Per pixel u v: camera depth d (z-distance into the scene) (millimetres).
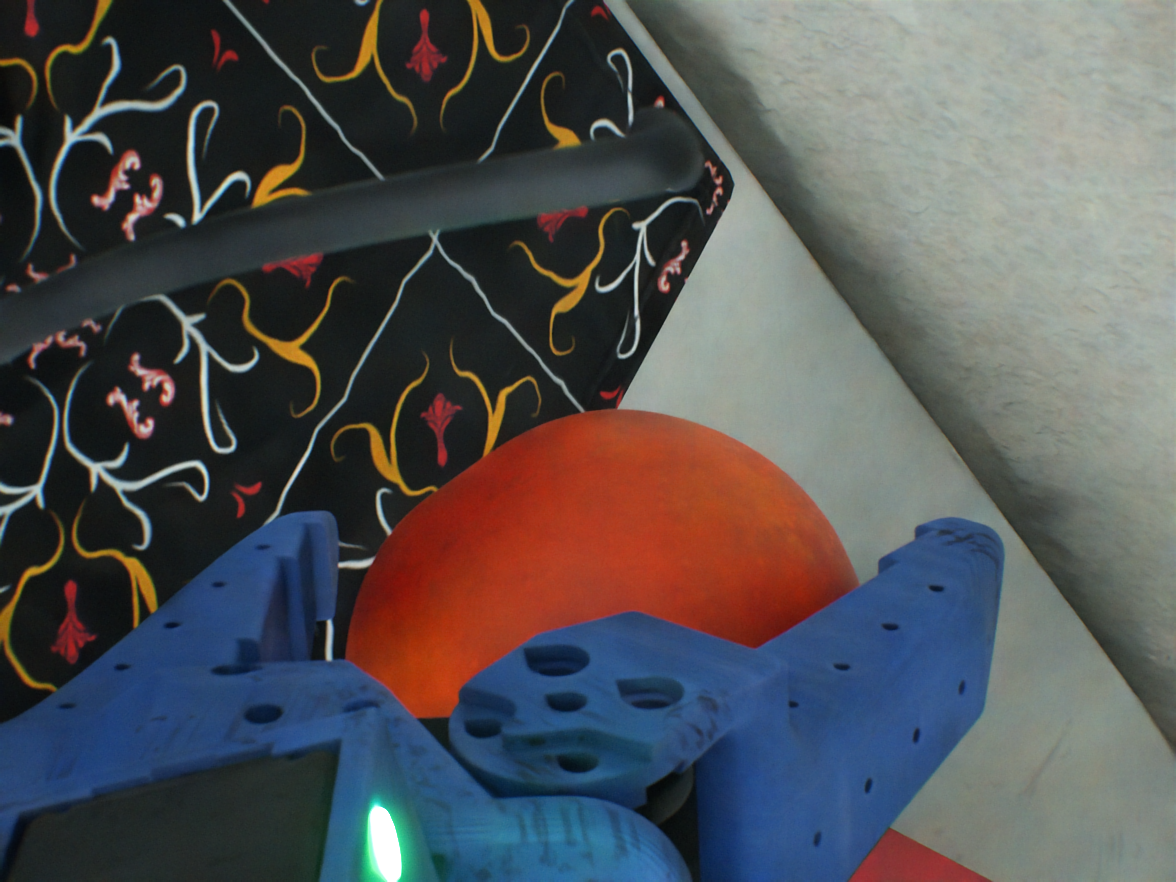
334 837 207
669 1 621
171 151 503
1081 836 738
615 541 302
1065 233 626
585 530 303
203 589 305
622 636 261
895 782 284
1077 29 564
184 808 216
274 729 246
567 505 305
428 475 556
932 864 581
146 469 505
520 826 233
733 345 620
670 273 602
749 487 312
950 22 581
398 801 221
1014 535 705
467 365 561
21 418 485
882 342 704
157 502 508
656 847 234
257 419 523
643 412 323
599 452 311
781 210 673
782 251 630
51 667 494
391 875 213
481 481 315
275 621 306
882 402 661
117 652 292
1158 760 762
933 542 308
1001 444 720
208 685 254
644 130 144
